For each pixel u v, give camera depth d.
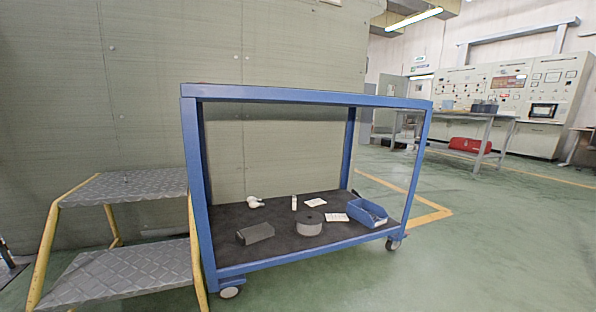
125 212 0.959
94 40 0.730
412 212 1.435
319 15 1.027
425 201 1.619
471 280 0.818
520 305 0.688
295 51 1.040
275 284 0.801
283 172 1.223
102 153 0.855
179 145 0.968
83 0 0.679
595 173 2.474
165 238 1.050
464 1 4.442
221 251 0.706
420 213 1.421
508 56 3.869
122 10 0.732
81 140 0.810
